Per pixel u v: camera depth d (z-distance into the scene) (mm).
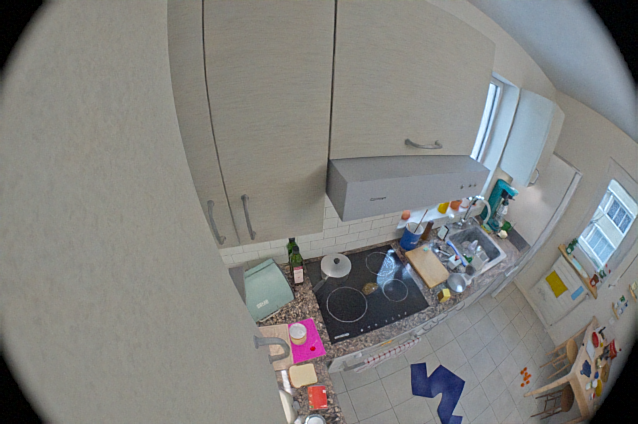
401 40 358
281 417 227
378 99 450
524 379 906
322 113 443
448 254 1281
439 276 1122
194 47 273
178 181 111
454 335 1574
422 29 341
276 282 976
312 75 382
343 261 1129
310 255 1256
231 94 361
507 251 1269
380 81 421
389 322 933
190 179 134
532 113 841
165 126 92
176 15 213
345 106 444
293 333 801
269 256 1165
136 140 63
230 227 567
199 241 137
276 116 420
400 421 1008
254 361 209
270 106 402
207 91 349
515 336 1364
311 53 350
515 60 706
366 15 309
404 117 497
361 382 1335
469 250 1523
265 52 326
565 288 1057
